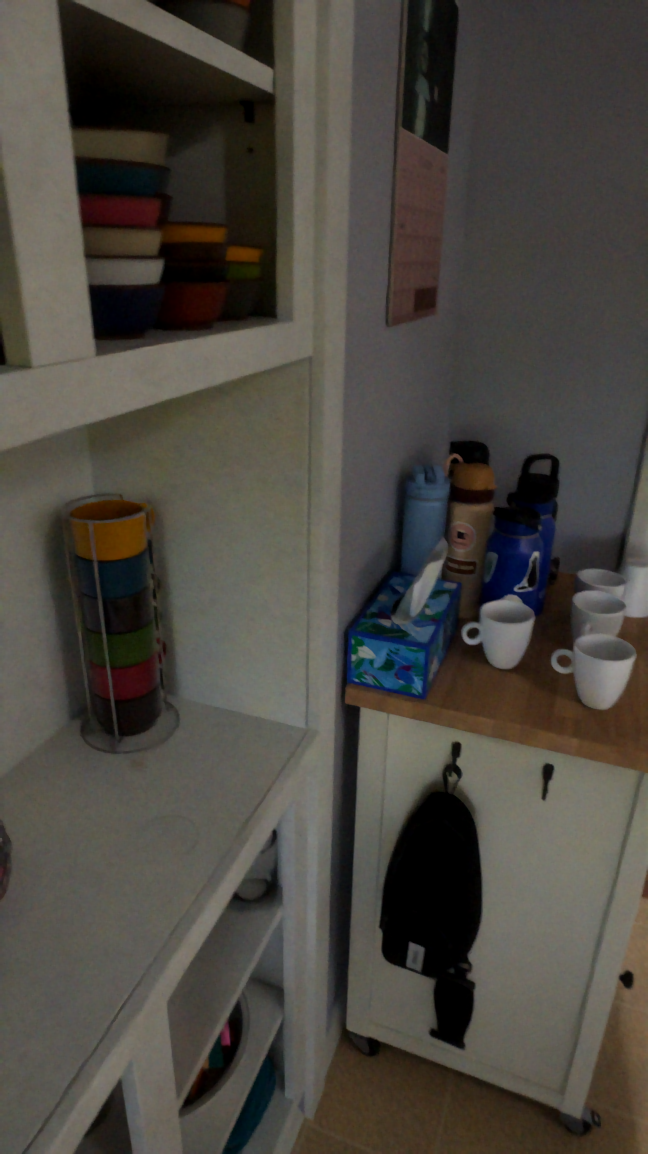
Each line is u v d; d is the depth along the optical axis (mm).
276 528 855
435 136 1057
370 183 854
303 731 952
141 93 644
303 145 661
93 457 911
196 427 841
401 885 1116
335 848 1217
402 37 865
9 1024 586
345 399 895
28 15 354
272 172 693
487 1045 1286
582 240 1317
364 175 831
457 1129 1304
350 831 1300
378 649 1034
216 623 942
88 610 850
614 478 1455
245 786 852
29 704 884
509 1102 1347
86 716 974
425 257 1115
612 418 1413
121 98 667
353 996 1352
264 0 640
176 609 958
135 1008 600
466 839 1062
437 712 1024
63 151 389
